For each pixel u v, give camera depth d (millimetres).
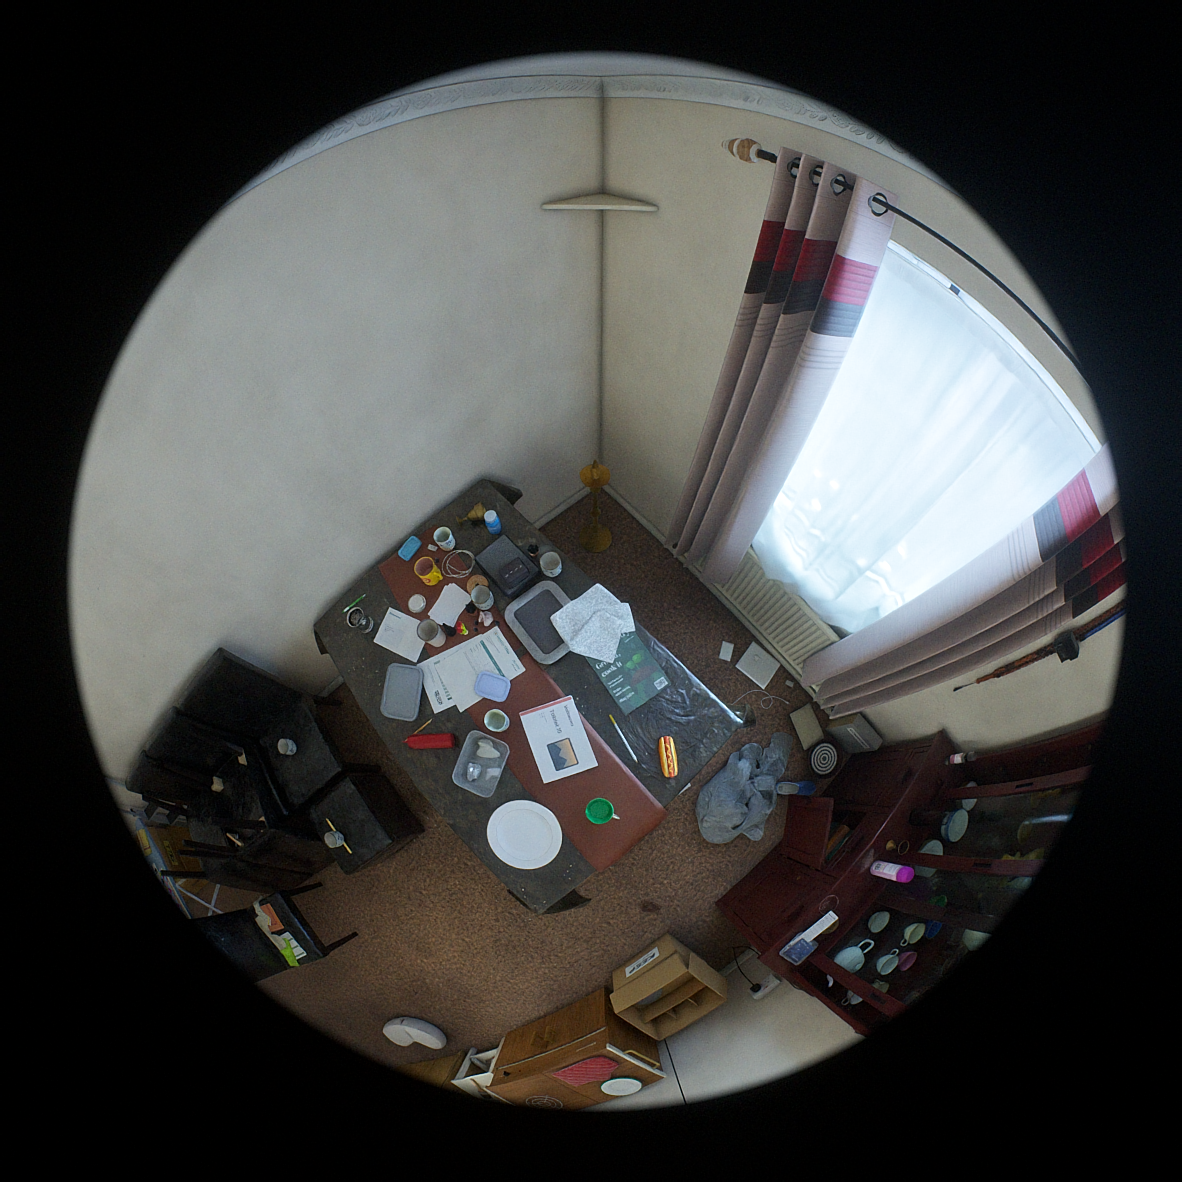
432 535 1755
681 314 1263
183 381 575
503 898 1724
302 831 1450
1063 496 447
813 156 433
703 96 457
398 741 1395
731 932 1612
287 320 734
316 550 1437
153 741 965
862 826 1321
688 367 1437
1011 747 941
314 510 1302
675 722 1443
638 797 1330
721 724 1433
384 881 1709
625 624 1580
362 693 1464
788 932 1020
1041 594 548
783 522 1646
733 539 1669
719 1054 781
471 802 1316
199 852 916
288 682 1633
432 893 1707
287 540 1282
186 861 1241
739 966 1443
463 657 1535
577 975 1515
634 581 2471
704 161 689
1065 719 638
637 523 2631
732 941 1584
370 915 1594
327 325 847
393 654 1537
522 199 898
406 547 1709
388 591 1647
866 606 1547
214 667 1158
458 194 762
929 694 1323
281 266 589
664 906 1709
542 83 471
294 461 1094
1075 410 397
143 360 407
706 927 1638
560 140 740
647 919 1678
